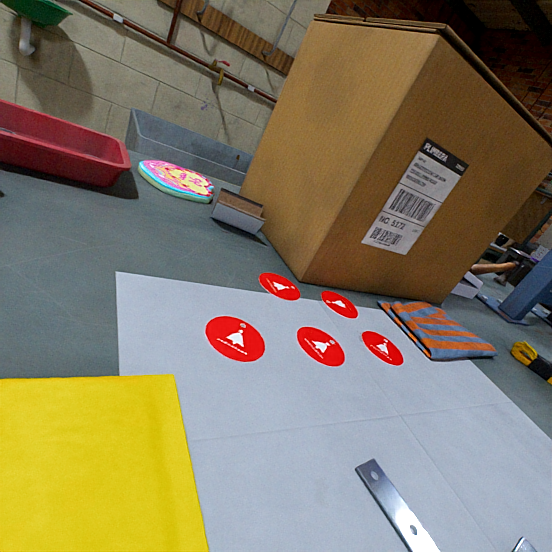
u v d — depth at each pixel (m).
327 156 0.390
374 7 5.000
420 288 0.526
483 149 0.396
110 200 0.364
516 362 0.511
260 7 1.860
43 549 0.114
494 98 0.357
